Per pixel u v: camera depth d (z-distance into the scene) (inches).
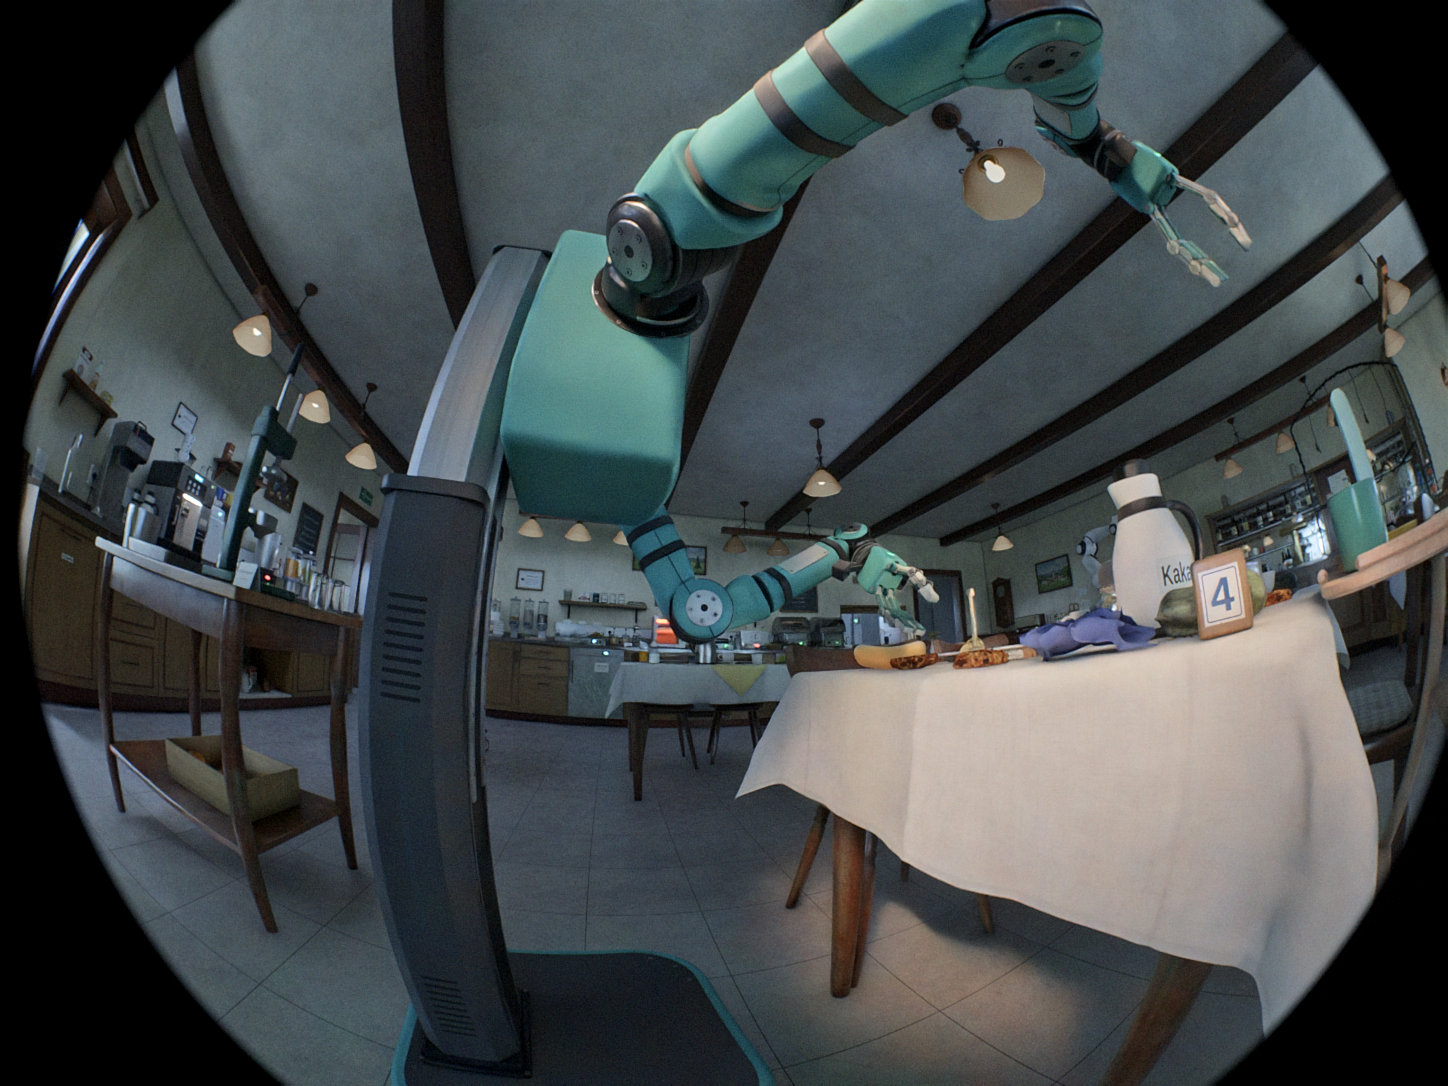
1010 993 16.09
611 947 27.63
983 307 87.48
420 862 9.05
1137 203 9.40
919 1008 17.65
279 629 23.45
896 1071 11.16
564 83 40.02
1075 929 20.99
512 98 40.15
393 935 7.36
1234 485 128.66
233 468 65.01
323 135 29.99
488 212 60.87
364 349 88.63
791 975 24.69
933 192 60.69
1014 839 10.75
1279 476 101.29
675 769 105.07
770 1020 18.57
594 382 14.51
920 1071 10.61
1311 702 3.12
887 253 76.24
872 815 19.02
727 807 75.46
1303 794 2.35
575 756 109.63
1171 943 3.61
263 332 46.74
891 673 22.00
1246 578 6.90
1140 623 15.44
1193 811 5.36
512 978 10.96
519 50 32.25
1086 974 14.28
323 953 10.53
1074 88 5.43
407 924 7.70
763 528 242.71
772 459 169.47
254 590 20.30
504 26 27.33
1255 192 28.05
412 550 12.37
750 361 112.48
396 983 12.46
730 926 33.58
